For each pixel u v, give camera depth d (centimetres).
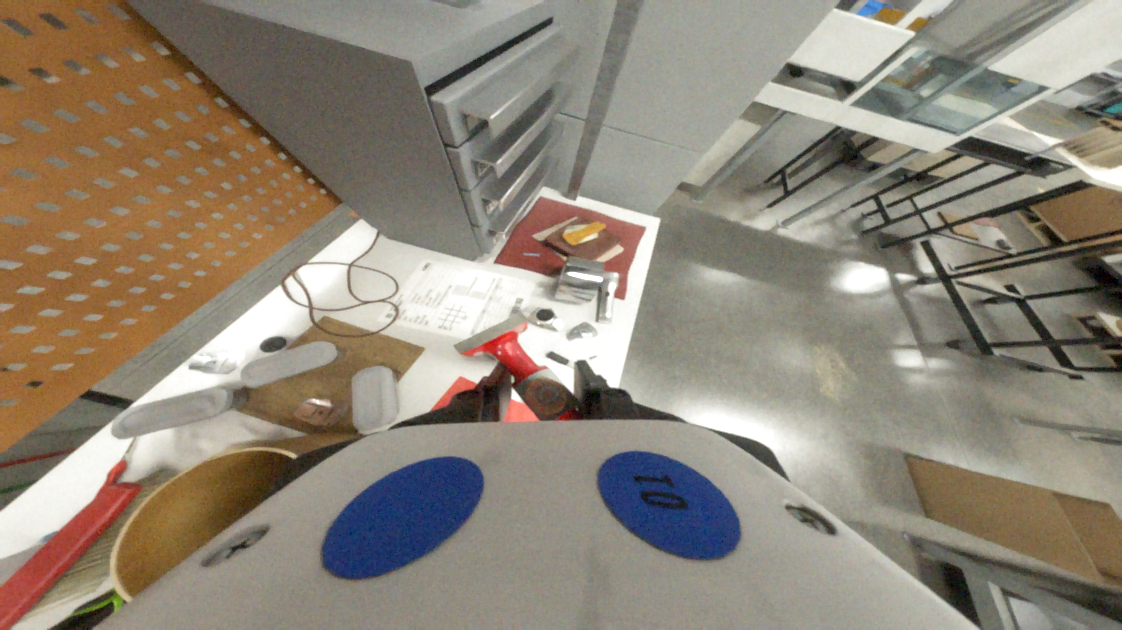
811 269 200.2
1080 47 99.5
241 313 121.1
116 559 19.1
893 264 220.0
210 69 22.8
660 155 62.7
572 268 43.2
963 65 130.4
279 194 36.3
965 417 153.5
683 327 155.1
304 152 31.3
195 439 34.1
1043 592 85.6
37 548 26.8
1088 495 140.4
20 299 22.0
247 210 33.7
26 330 105.4
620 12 32.8
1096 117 708.3
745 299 174.1
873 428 140.9
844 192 180.3
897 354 170.1
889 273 212.9
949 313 199.0
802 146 313.6
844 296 190.5
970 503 112.6
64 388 26.3
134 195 25.1
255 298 125.5
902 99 157.8
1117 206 251.7
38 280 22.4
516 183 35.9
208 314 118.8
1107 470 150.1
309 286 46.8
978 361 178.2
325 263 49.3
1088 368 161.8
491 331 11.3
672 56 44.3
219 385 37.4
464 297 50.3
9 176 19.5
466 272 53.2
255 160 32.2
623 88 50.8
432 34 20.4
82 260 122.2
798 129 338.8
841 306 184.8
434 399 40.7
